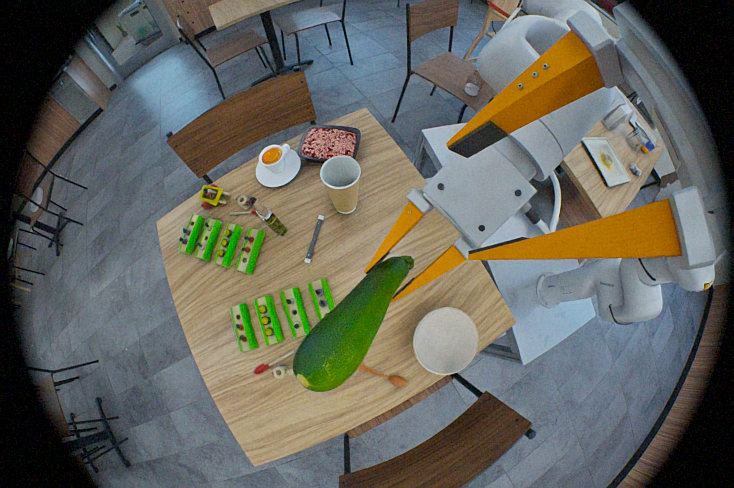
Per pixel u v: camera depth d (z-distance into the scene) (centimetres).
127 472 82.7
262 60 163.2
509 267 72.3
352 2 215.4
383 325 49.0
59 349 102.0
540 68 7.7
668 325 117.0
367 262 52.2
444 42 187.9
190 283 50.1
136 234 131.2
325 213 54.9
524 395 110.4
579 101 13.4
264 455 40.6
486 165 18.8
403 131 151.8
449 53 117.2
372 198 56.0
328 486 96.5
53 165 157.7
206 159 67.2
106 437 81.6
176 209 55.1
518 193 18.0
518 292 70.3
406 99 160.5
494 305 50.1
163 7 144.9
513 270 72.1
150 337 114.0
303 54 177.5
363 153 59.3
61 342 104.1
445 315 46.5
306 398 44.7
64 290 116.7
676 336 113.7
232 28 203.8
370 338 20.2
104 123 167.9
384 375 45.7
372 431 106.5
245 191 56.3
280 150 52.9
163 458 92.2
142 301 119.5
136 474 83.9
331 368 16.3
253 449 40.8
